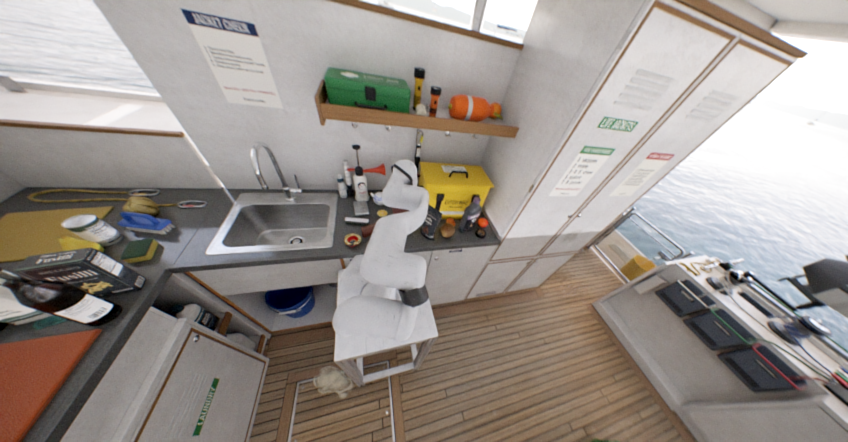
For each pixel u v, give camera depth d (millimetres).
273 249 926
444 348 1632
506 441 1328
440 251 1169
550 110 838
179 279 832
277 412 1224
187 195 1044
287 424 1199
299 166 1126
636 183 1131
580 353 1812
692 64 685
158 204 966
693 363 1584
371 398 1346
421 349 1103
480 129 970
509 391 1518
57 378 548
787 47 717
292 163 1105
